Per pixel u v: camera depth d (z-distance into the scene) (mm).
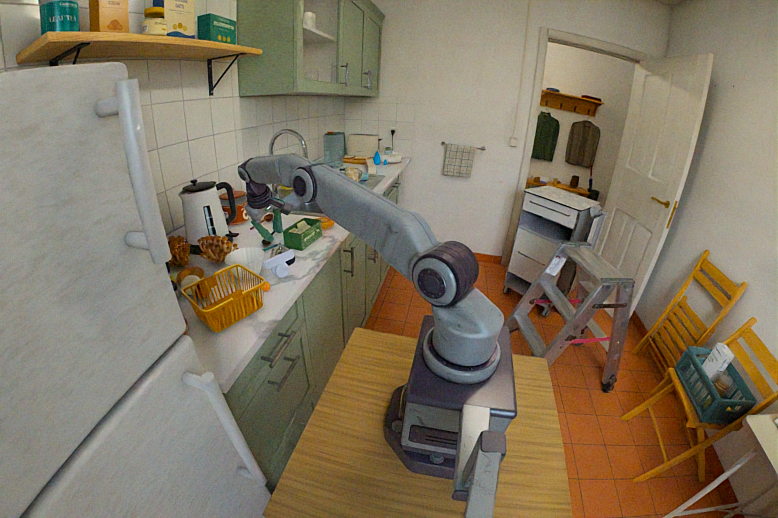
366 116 2562
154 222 268
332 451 553
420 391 436
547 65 3666
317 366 1170
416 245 442
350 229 516
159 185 927
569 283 2151
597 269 1363
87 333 246
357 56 1796
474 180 2658
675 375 1128
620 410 1490
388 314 2238
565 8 1787
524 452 554
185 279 754
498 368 477
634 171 2045
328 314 1250
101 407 260
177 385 389
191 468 414
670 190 1612
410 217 456
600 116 3815
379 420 623
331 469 520
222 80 1102
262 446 792
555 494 470
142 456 315
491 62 2146
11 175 149
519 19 1924
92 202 237
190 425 417
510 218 2753
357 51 1776
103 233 256
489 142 2471
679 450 1201
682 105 1419
